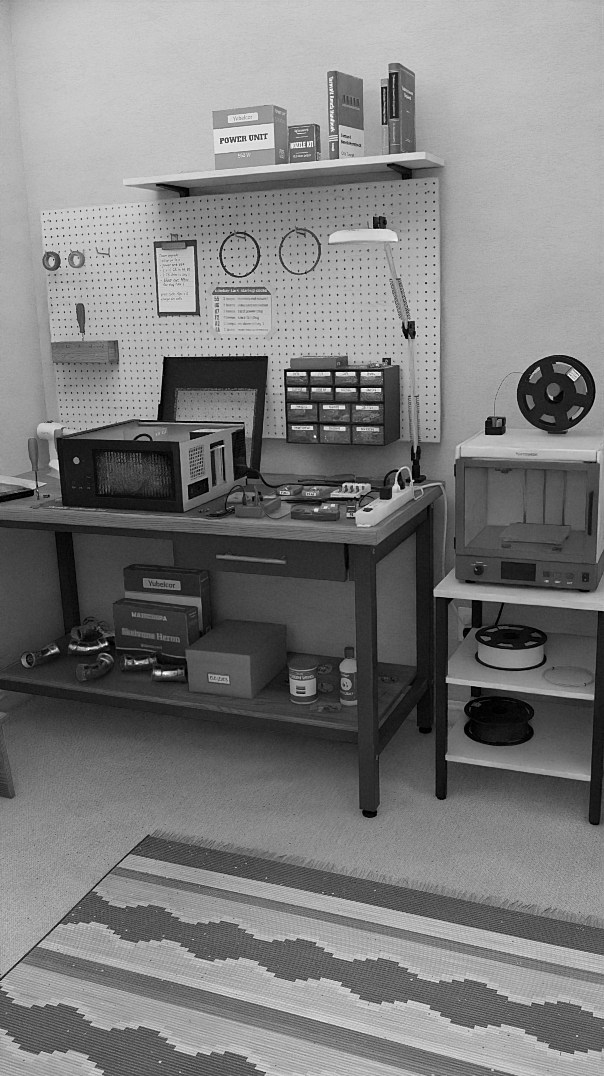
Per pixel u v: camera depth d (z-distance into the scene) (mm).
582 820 2625
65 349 3367
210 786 2883
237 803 2781
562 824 2610
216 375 3221
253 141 2856
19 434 3438
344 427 2950
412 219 2871
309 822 2668
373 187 2893
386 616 3239
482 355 2912
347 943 2156
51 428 3450
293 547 2555
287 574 2581
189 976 2068
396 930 2194
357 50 2838
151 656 3190
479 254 2845
